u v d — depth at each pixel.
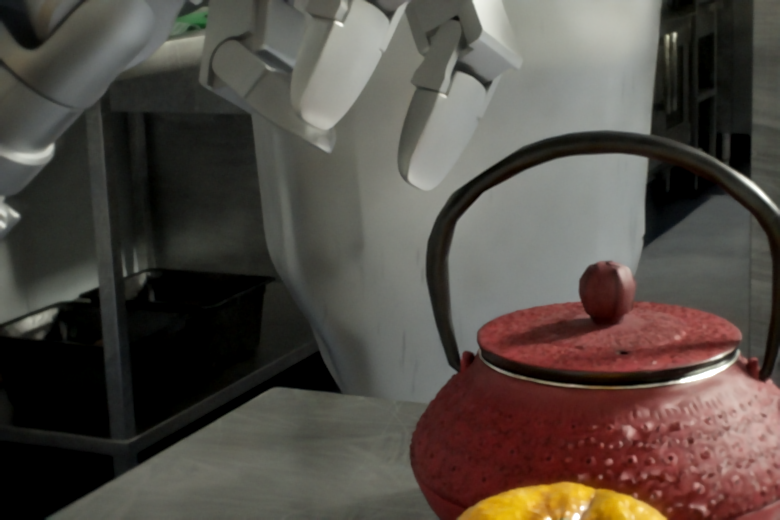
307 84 0.462
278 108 0.507
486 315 0.741
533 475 0.394
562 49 0.711
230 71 0.525
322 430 0.550
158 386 2.776
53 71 0.594
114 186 2.518
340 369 0.752
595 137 0.423
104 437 2.608
